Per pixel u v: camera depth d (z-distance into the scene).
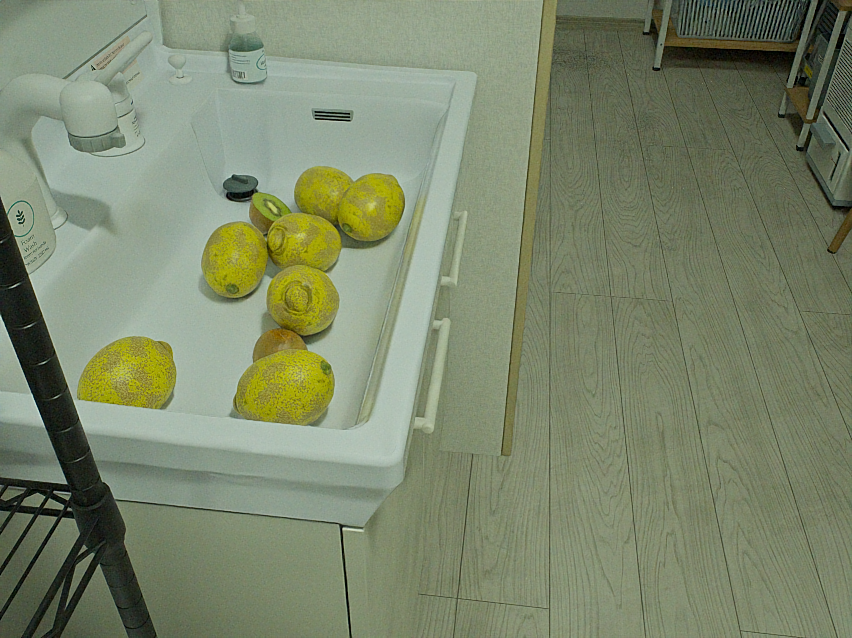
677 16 3.363
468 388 1.529
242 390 0.705
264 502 0.600
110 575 0.546
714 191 2.525
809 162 2.623
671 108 3.044
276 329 0.804
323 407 0.713
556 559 1.433
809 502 1.539
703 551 1.449
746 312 2.021
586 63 3.422
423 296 0.705
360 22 1.134
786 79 3.288
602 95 3.142
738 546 1.458
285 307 0.795
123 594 0.560
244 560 0.650
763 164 2.676
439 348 0.861
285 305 0.794
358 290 0.918
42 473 0.612
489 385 1.518
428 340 0.685
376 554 0.689
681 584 1.394
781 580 1.402
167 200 0.956
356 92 1.100
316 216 0.930
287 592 0.670
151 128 1.003
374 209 0.949
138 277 0.886
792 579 1.403
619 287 2.105
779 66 3.407
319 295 0.799
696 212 2.419
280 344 0.794
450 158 0.919
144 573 0.680
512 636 1.314
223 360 0.823
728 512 1.519
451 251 1.321
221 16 1.153
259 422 0.579
